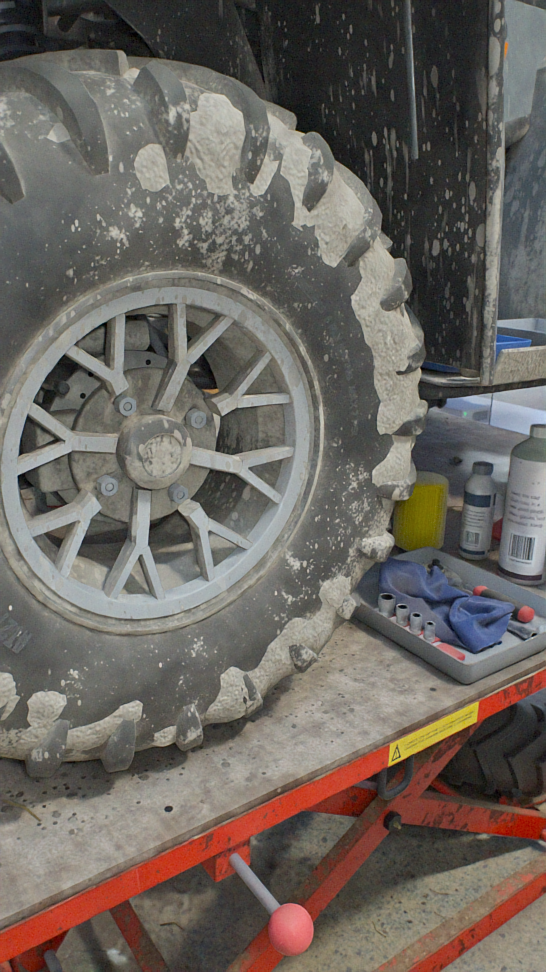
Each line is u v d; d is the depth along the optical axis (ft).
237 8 3.490
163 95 1.846
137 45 3.648
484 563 4.266
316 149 2.154
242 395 2.433
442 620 3.502
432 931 4.878
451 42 2.568
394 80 2.831
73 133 1.763
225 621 2.508
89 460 2.287
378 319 2.454
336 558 2.684
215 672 2.512
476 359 2.897
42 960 4.575
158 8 3.068
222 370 2.658
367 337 2.460
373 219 2.326
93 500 2.235
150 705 2.395
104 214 1.858
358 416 2.550
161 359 2.480
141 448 2.265
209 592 2.485
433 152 2.802
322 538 2.629
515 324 4.287
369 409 2.564
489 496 4.167
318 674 3.172
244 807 2.454
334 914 5.250
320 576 2.665
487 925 5.043
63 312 1.918
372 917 5.230
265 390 2.538
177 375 2.279
